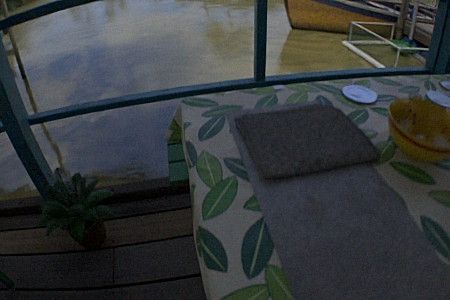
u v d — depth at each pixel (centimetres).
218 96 63.4
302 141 47.3
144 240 117.9
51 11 77.3
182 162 91.3
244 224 36.7
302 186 41.4
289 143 46.9
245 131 50.3
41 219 97.5
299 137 48.2
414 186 40.3
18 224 120.1
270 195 40.2
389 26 488.2
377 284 28.4
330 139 47.5
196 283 102.5
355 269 30.4
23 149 95.9
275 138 48.1
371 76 124.1
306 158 43.5
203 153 48.1
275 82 115.8
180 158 92.9
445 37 113.3
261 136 48.5
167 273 105.5
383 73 124.5
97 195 101.9
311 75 118.7
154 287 100.7
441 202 37.2
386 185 40.6
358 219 36.1
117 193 133.0
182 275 105.1
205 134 52.3
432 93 64.1
